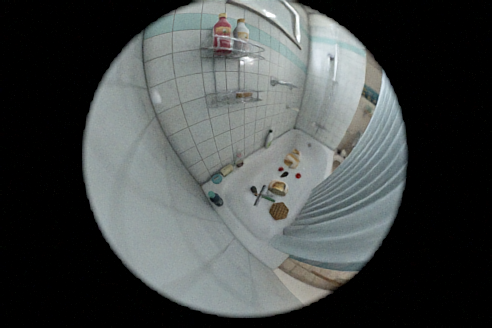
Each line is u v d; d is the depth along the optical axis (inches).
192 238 3.44
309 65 21.24
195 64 7.15
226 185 24.36
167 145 9.85
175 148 13.00
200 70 8.30
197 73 8.41
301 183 35.15
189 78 8.16
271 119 28.45
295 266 12.40
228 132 19.80
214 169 23.53
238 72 12.09
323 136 36.75
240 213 24.82
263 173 39.59
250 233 15.60
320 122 33.00
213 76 10.21
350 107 17.49
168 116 9.43
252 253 11.29
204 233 5.38
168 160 8.02
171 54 3.79
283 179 37.40
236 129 20.92
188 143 14.49
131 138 2.28
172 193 5.22
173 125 10.78
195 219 6.04
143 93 3.80
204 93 11.29
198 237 4.11
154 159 4.74
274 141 38.29
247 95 13.47
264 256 10.57
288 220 22.44
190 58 5.99
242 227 16.05
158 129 7.78
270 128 31.35
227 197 24.55
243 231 15.16
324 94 25.36
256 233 18.55
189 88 9.20
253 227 21.45
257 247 12.31
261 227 22.89
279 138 40.16
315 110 33.89
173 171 8.11
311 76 24.67
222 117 16.46
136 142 2.82
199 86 10.00
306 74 25.85
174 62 5.01
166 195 4.21
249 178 34.97
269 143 32.81
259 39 7.87
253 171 34.97
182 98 9.45
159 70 4.37
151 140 5.10
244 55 8.04
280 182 31.77
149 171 3.47
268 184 35.94
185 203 6.46
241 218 21.98
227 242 7.92
